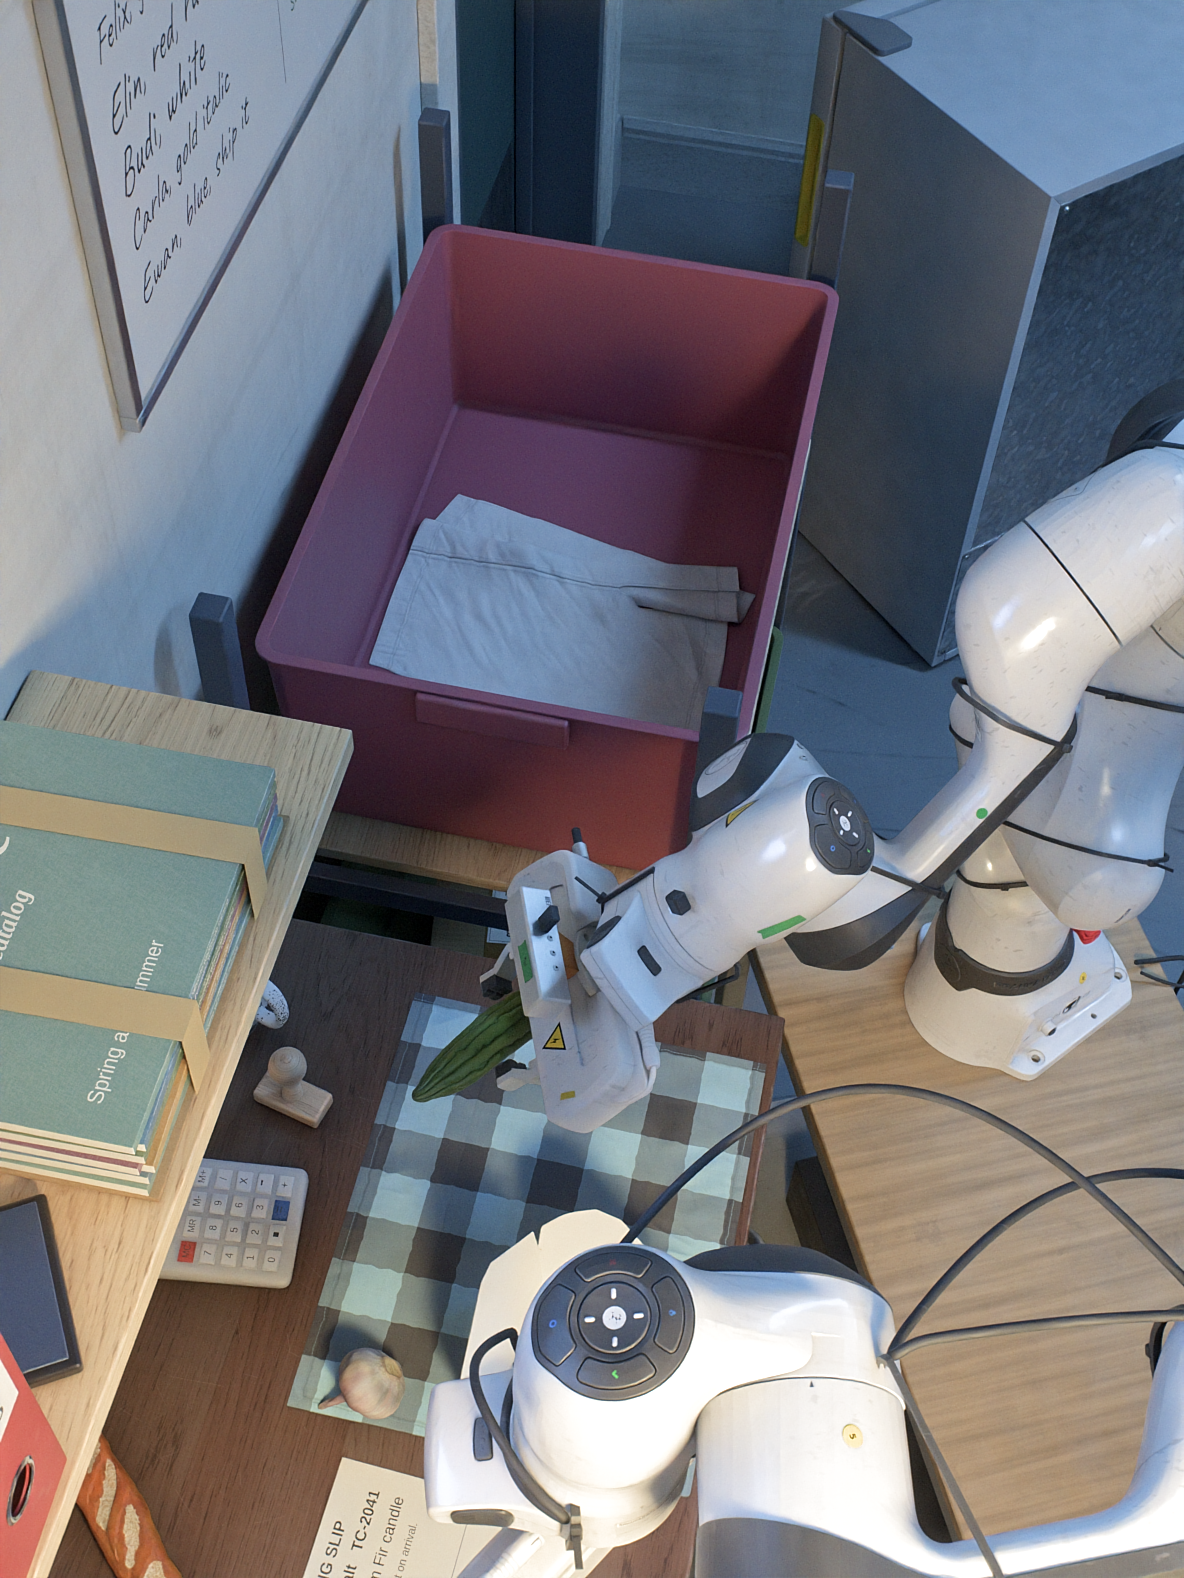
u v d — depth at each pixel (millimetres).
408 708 1750
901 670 2963
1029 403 2580
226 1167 1587
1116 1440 1618
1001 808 1339
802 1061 1831
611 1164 1615
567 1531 928
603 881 1398
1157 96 2422
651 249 3582
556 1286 843
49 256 1291
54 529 1382
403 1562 1413
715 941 1282
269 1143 1618
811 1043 1843
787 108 3517
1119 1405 1636
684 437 2259
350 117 1915
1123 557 1261
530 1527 936
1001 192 2360
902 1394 843
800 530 3114
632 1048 1313
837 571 3088
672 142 3607
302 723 1356
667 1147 1626
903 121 2464
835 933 1350
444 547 2126
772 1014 1889
